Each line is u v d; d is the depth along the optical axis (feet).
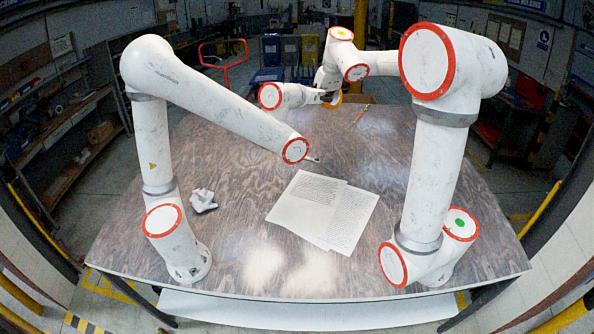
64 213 5.867
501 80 0.927
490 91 0.978
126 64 1.034
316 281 2.092
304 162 3.468
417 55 0.964
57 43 5.110
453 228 1.655
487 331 3.301
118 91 8.598
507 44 7.364
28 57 3.777
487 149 8.808
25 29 3.102
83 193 6.715
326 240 2.441
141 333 3.551
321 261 2.256
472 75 0.844
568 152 8.556
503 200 6.407
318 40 17.846
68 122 5.718
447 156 1.107
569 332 2.623
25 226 2.639
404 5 15.620
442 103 0.961
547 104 5.885
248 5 34.857
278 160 3.510
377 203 2.839
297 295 1.986
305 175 3.243
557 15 3.941
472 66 0.818
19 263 2.263
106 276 2.270
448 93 0.906
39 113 5.189
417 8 15.624
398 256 1.545
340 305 3.656
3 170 3.358
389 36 17.754
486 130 8.630
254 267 2.198
